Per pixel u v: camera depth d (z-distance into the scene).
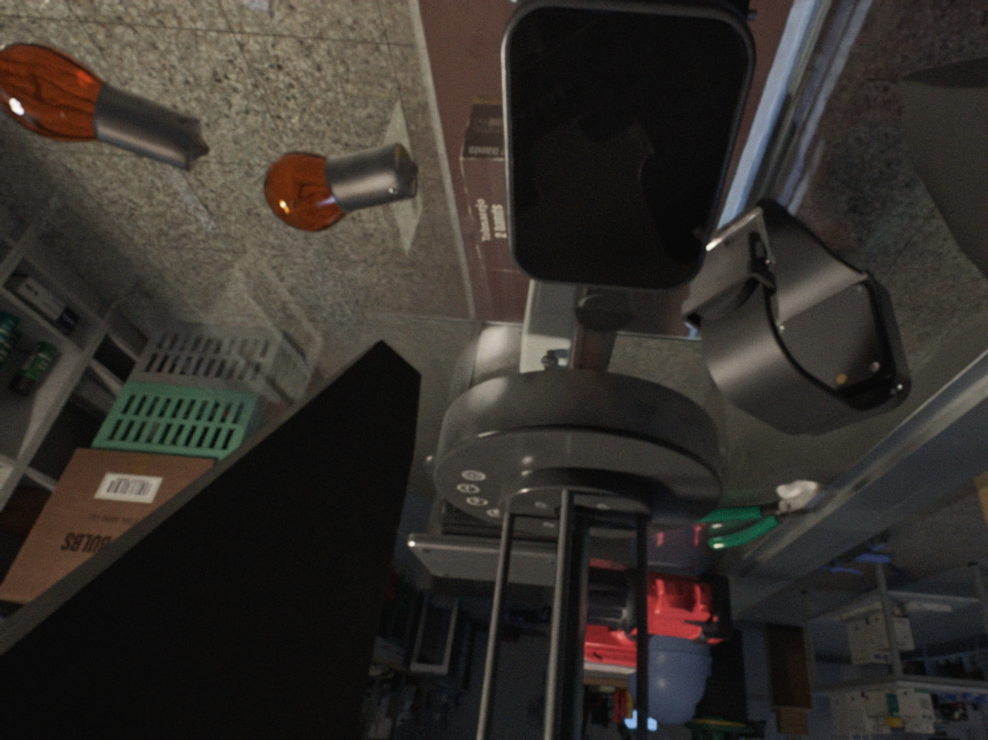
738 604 0.736
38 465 1.884
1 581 1.792
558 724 0.226
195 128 0.157
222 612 0.065
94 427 2.091
